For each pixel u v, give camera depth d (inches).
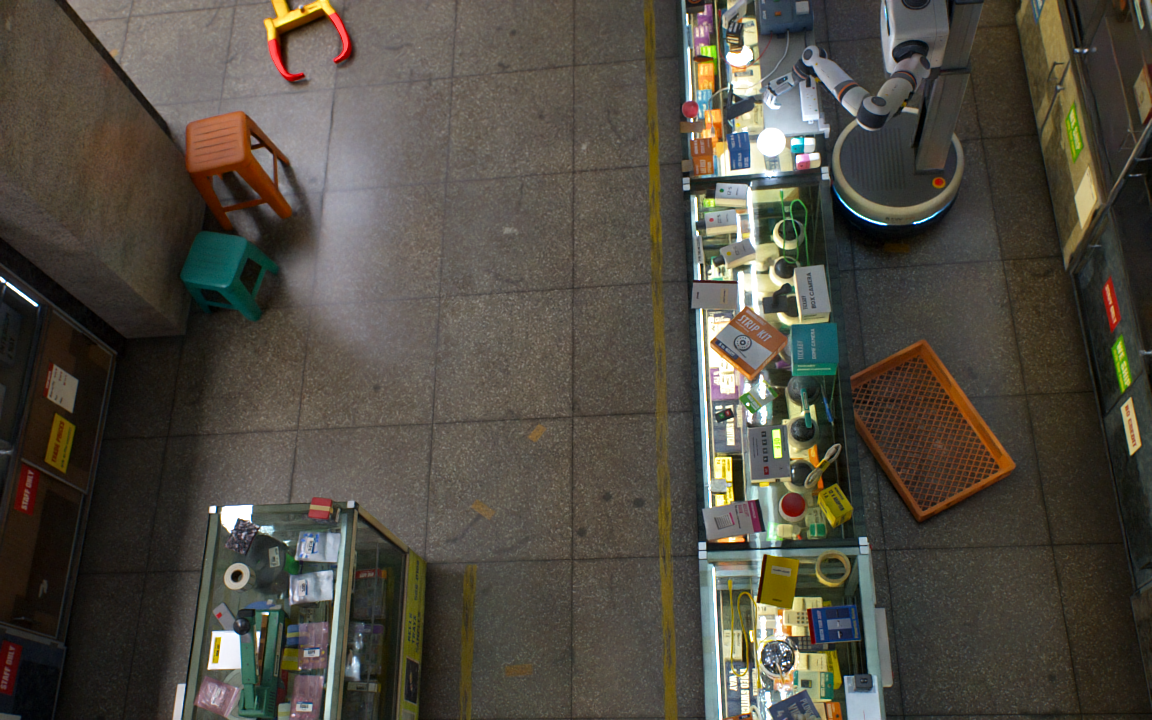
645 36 211.00
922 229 181.75
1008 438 169.82
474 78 213.36
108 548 185.94
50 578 176.44
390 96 214.79
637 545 172.16
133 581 182.87
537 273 194.14
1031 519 164.51
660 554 171.01
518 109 208.82
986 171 188.46
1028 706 154.52
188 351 198.90
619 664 165.42
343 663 134.82
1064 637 157.35
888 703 157.49
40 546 174.37
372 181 207.45
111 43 231.84
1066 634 157.46
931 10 145.37
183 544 184.11
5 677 161.90
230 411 192.71
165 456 191.18
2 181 153.80
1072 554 161.64
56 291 181.17
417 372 190.07
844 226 188.50
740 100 154.37
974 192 187.24
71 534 182.67
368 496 182.39
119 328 197.93
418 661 165.82
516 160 204.29
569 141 204.14
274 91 219.82
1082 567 160.71
